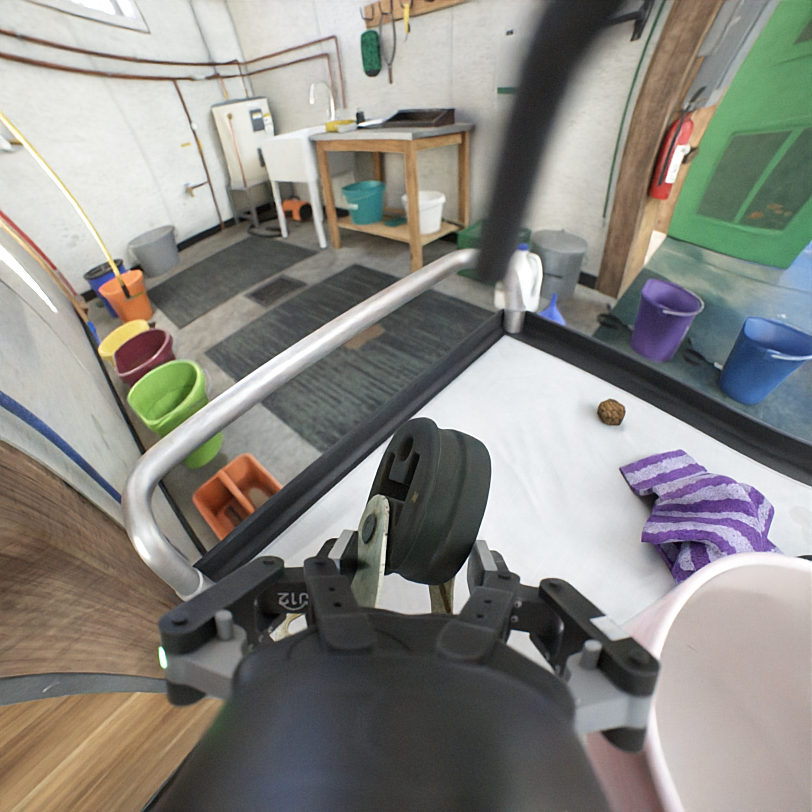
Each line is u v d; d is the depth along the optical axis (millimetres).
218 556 253
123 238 2741
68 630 361
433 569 166
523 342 427
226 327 2090
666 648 195
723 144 2224
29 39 2031
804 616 136
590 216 1874
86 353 1529
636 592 231
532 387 376
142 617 441
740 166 2231
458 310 2010
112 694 470
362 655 52
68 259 2496
